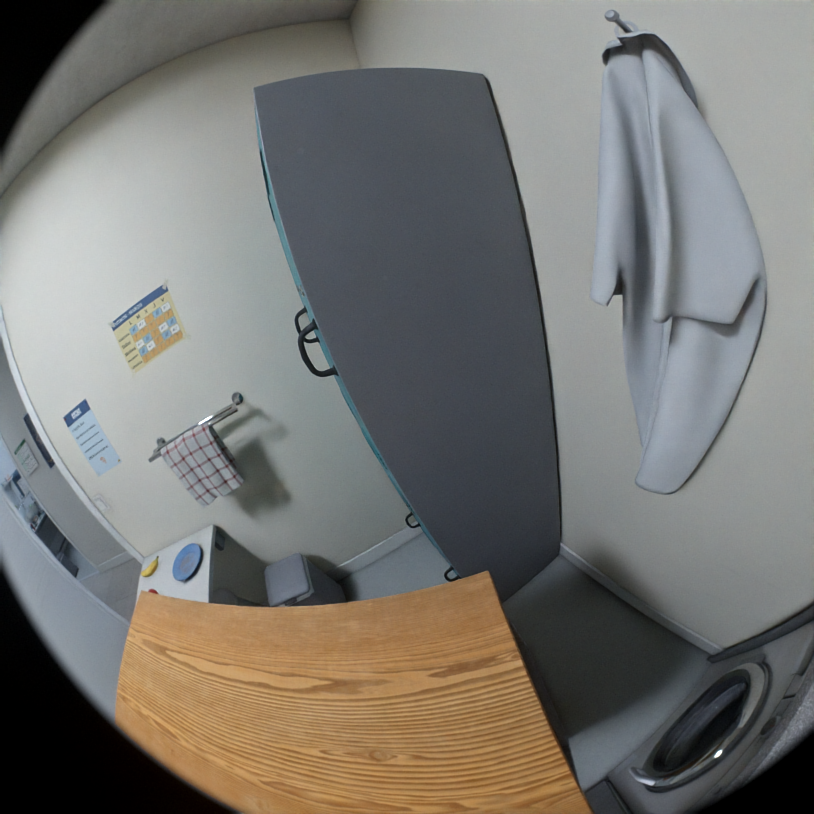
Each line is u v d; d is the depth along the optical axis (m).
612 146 0.285
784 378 0.259
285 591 0.829
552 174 0.466
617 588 0.870
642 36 0.161
